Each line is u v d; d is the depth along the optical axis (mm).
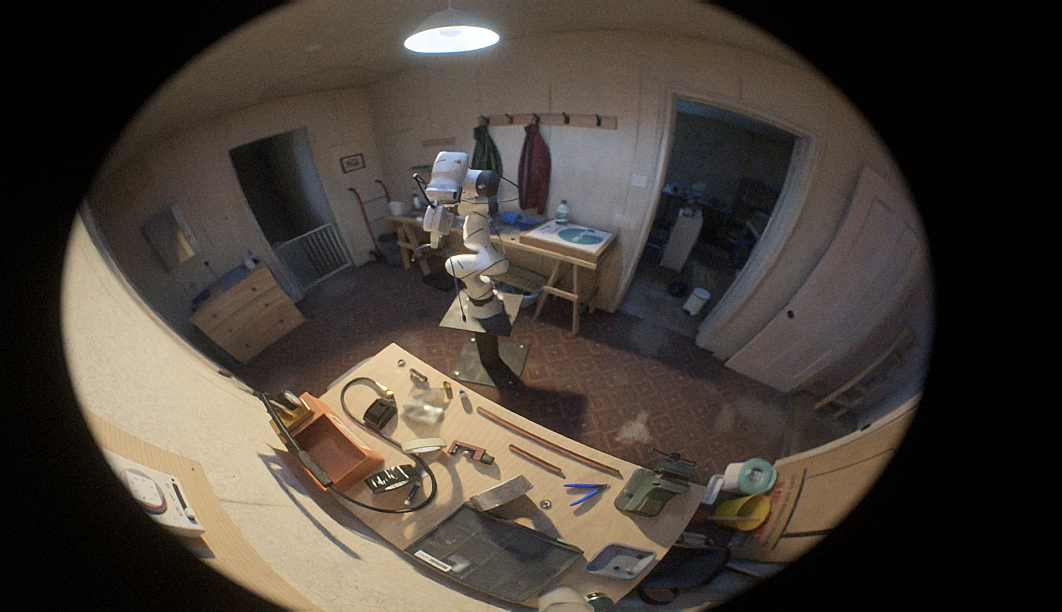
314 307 2298
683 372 1569
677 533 300
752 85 330
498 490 407
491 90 1166
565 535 373
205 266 1327
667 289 2306
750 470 704
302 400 570
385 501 455
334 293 2473
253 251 1730
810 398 1060
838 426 678
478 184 627
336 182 2076
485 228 1075
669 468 412
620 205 1429
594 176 1375
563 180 1517
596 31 486
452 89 1261
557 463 562
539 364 1733
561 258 1460
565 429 1334
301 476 458
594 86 867
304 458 359
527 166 1410
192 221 1051
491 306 1243
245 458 321
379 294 2421
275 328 1844
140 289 758
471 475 542
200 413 301
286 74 566
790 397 1153
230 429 373
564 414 1417
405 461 569
